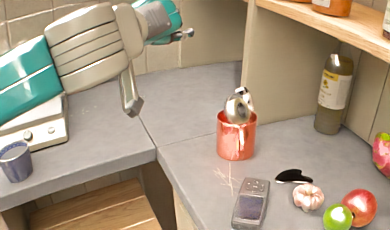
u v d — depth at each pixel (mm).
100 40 202
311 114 976
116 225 925
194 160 754
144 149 762
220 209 655
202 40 1110
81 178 699
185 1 973
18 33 728
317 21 530
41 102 207
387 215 711
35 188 635
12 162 580
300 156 818
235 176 732
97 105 896
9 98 189
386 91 799
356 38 478
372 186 775
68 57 196
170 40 330
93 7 188
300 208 688
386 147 754
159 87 1011
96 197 991
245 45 733
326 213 618
